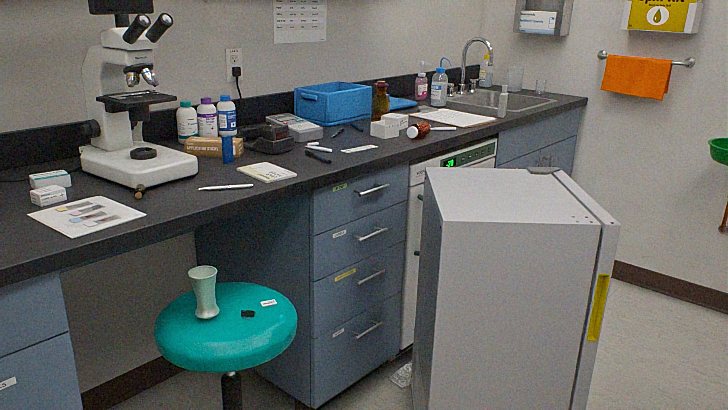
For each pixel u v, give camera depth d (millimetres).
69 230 1242
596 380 2305
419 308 2016
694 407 2169
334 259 1834
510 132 2502
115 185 1531
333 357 1959
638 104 2848
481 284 1564
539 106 2722
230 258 2059
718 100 2623
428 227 1815
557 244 1524
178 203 1418
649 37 2743
